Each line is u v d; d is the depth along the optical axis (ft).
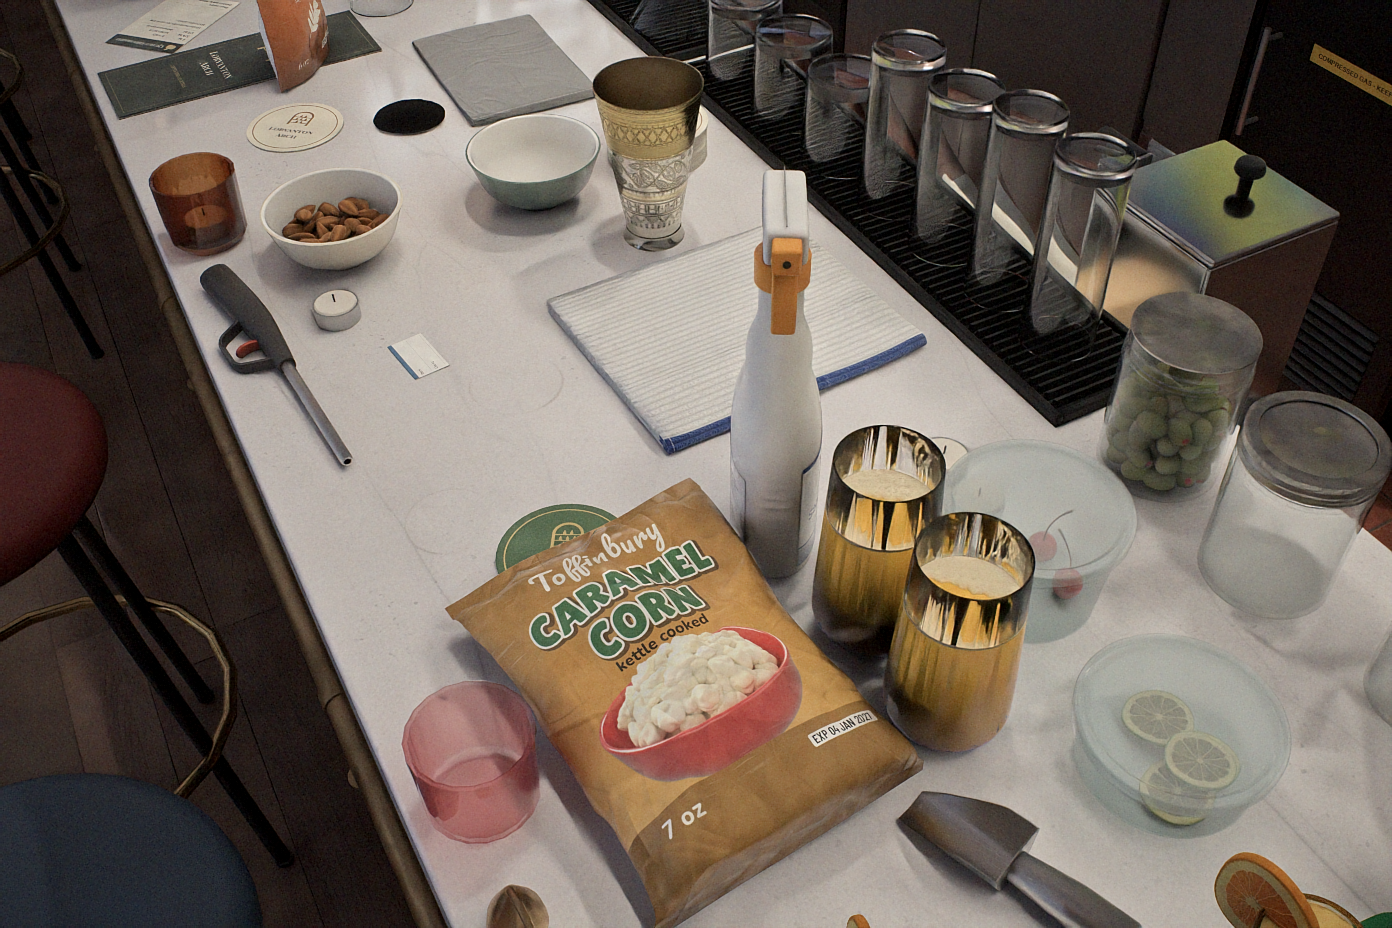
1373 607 2.848
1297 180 7.628
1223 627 2.814
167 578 7.608
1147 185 3.784
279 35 4.380
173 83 4.540
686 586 2.643
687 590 2.631
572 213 3.954
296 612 6.475
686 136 3.561
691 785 2.306
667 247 3.813
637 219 3.747
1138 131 8.730
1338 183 7.379
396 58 4.667
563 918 2.357
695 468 3.174
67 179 10.687
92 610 7.442
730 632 2.526
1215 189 3.769
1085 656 2.763
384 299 3.661
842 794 2.355
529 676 2.566
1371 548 2.970
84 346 9.136
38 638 7.298
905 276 3.660
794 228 2.330
